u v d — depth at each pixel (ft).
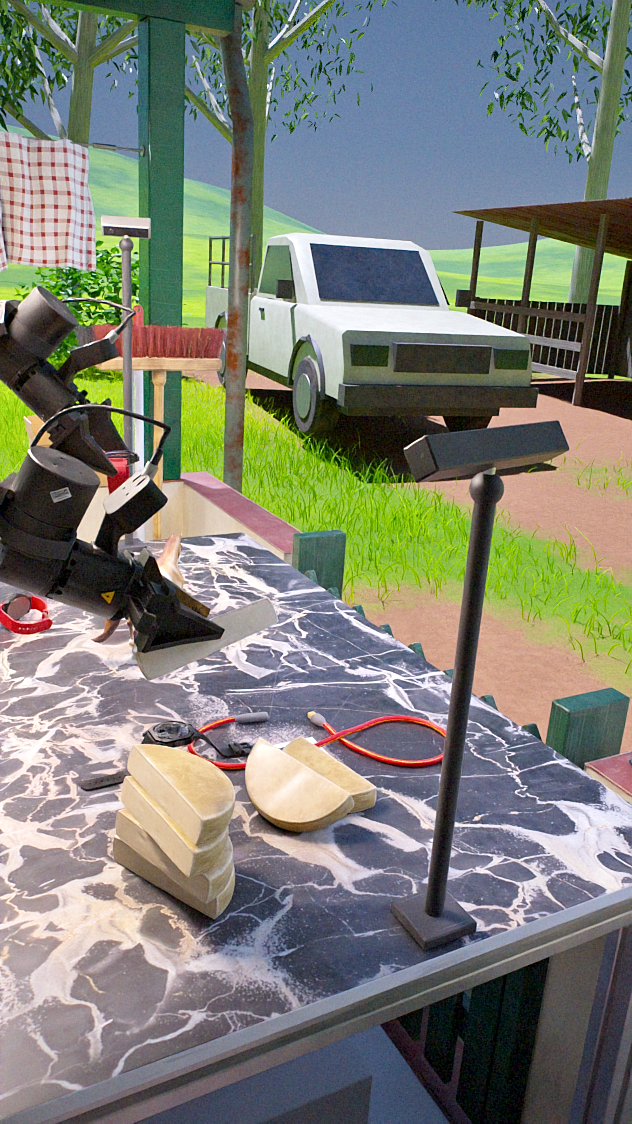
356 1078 3.767
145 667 2.536
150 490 2.426
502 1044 4.820
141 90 7.615
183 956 2.559
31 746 3.591
